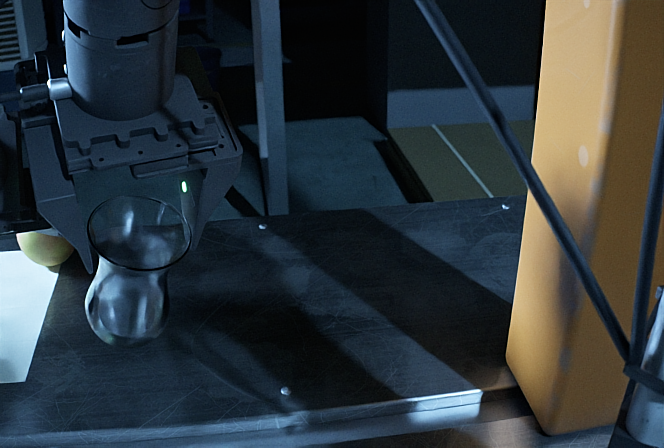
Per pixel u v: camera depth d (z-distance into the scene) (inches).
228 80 145.25
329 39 173.62
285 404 19.65
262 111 103.03
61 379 20.53
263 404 19.66
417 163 96.45
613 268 15.49
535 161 17.35
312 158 108.77
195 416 19.24
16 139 20.22
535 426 18.59
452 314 23.20
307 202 95.90
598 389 17.37
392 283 24.87
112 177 104.56
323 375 20.71
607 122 13.74
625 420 9.88
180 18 170.19
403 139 104.06
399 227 28.36
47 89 13.67
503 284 24.66
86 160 13.58
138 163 13.87
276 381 20.51
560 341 16.73
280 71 74.51
